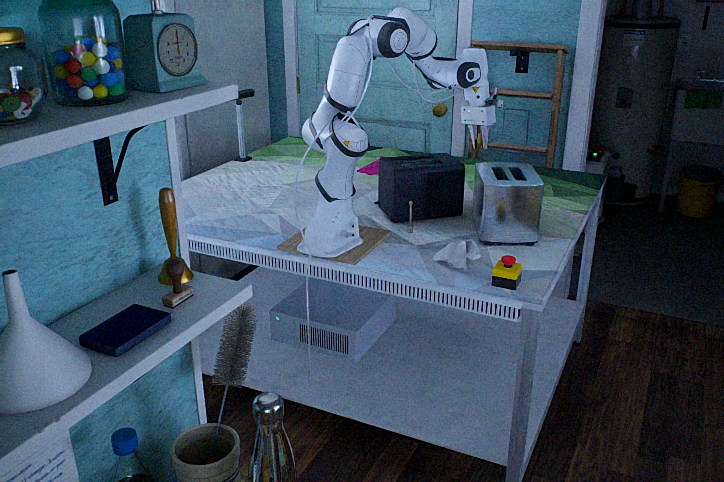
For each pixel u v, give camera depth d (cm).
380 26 197.6
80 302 89.0
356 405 235.7
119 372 75.0
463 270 199.4
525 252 211.5
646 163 472.5
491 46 311.7
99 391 71.9
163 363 106.4
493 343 273.5
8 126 63.0
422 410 233.1
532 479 234.8
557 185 273.7
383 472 238.1
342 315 267.1
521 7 310.8
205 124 334.0
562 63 302.4
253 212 245.2
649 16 453.0
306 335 267.0
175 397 110.6
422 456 245.7
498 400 238.3
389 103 357.1
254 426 261.6
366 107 363.9
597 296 361.6
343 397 240.0
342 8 352.0
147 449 106.5
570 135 319.5
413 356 264.7
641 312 345.2
